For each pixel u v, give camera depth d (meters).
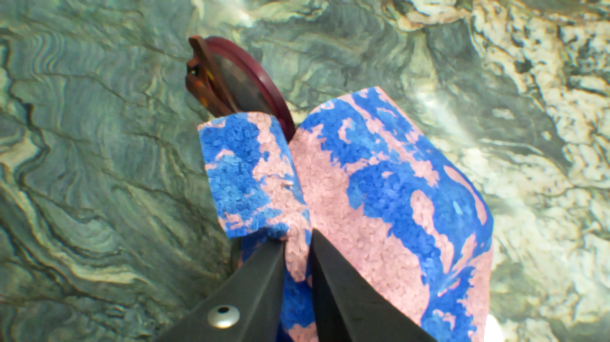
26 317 0.187
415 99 0.228
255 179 0.113
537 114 0.228
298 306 0.120
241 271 0.096
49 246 0.197
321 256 0.105
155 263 0.196
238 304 0.083
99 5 0.242
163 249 0.198
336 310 0.085
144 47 0.234
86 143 0.215
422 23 0.245
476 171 0.216
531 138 0.223
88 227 0.201
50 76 0.226
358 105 0.176
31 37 0.234
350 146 0.154
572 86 0.234
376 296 0.087
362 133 0.161
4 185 0.206
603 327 0.193
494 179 0.215
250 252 0.182
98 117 0.219
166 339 0.072
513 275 0.199
